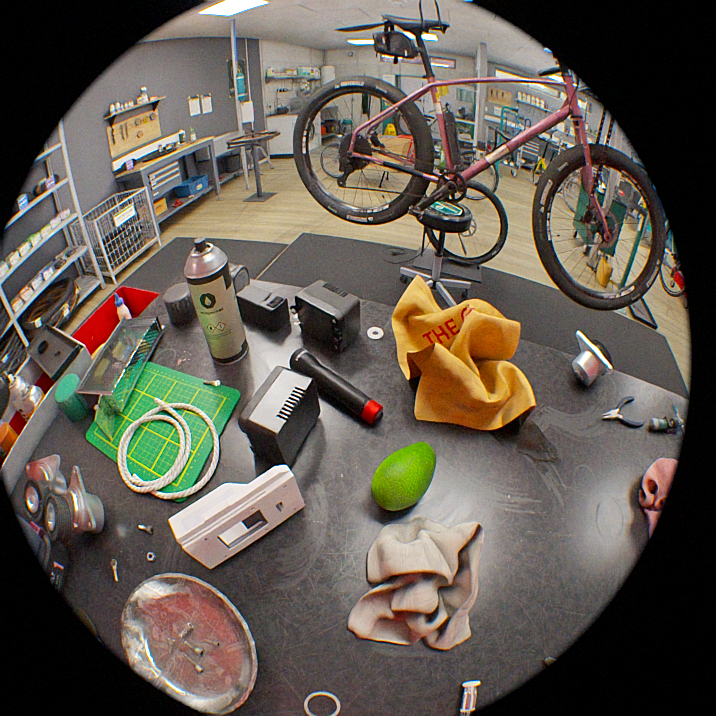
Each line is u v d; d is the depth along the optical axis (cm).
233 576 27.7
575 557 25.0
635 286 89.3
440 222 163.2
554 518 29.2
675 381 145.5
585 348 41.1
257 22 271.8
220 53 325.1
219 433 39.9
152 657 18.2
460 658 20.3
